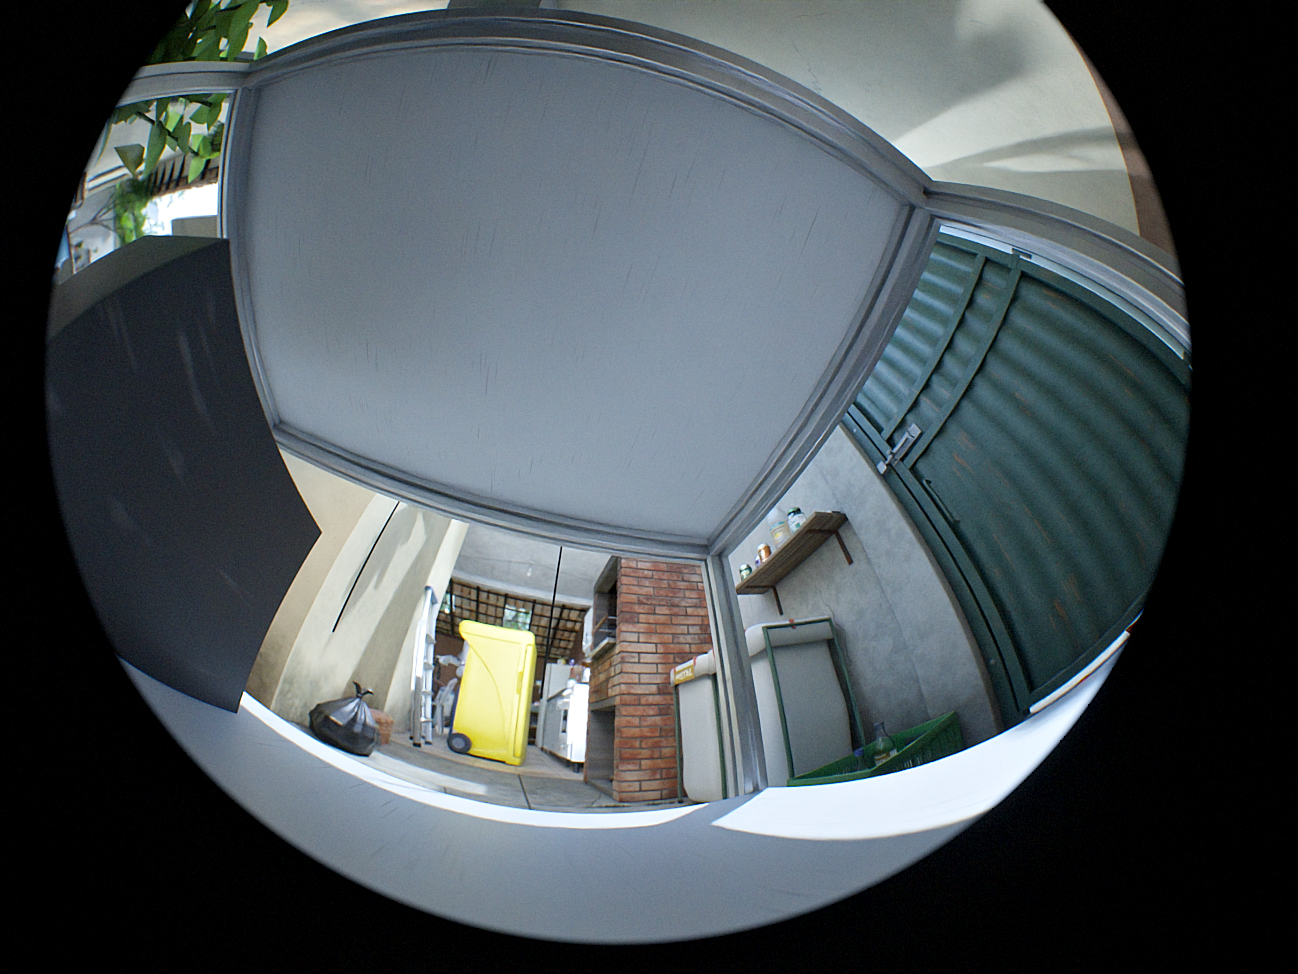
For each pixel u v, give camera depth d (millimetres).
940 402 800
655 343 471
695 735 807
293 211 344
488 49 254
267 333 456
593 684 1602
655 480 614
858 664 685
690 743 799
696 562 693
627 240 398
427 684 1692
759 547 1328
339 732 462
